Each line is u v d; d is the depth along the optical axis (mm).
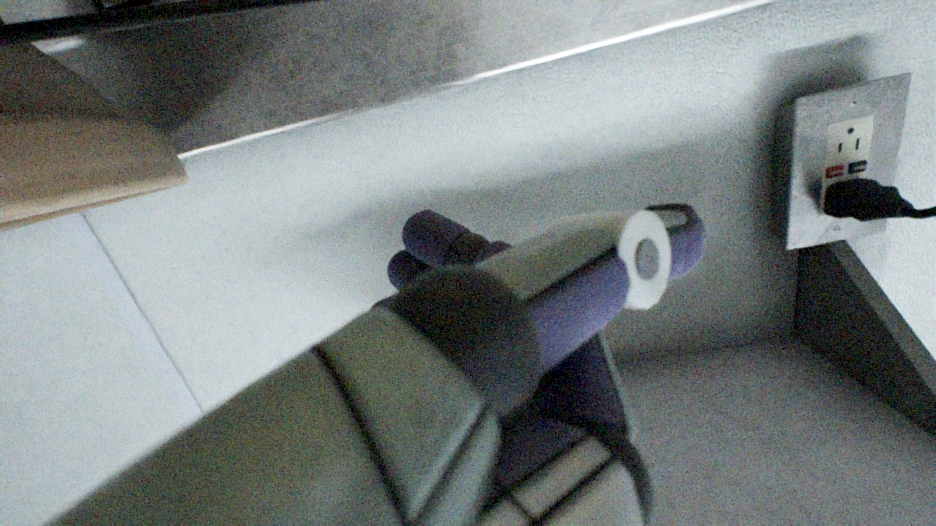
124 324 429
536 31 278
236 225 379
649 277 61
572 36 278
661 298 387
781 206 333
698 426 322
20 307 427
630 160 339
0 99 145
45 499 549
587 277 53
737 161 335
